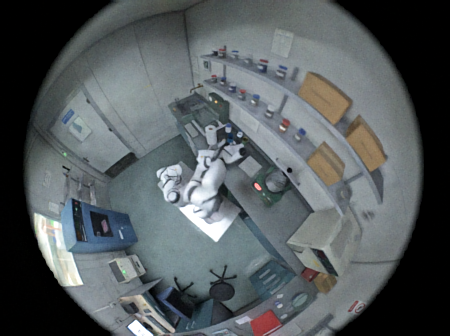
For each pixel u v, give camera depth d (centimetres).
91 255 64.9
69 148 84.7
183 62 140.3
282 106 79.6
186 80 173.4
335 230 51.1
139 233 167.8
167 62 125.1
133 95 132.9
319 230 67.8
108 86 90.2
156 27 63.7
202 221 117.7
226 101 134.1
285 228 103.6
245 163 137.1
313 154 60.6
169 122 226.8
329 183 55.5
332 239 48.6
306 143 73.0
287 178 101.7
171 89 171.0
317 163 57.5
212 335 36.4
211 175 62.4
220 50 67.8
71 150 90.5
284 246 94.9
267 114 79.5
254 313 57.1
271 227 105.0
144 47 82.0
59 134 53.7
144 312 48.1
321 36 20.1
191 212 122.4
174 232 175.6
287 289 69.7
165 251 158.3
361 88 22.2
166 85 158.7
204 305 98.8
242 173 131.6
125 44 58.9
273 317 43.3
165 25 67.7
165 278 133.1
